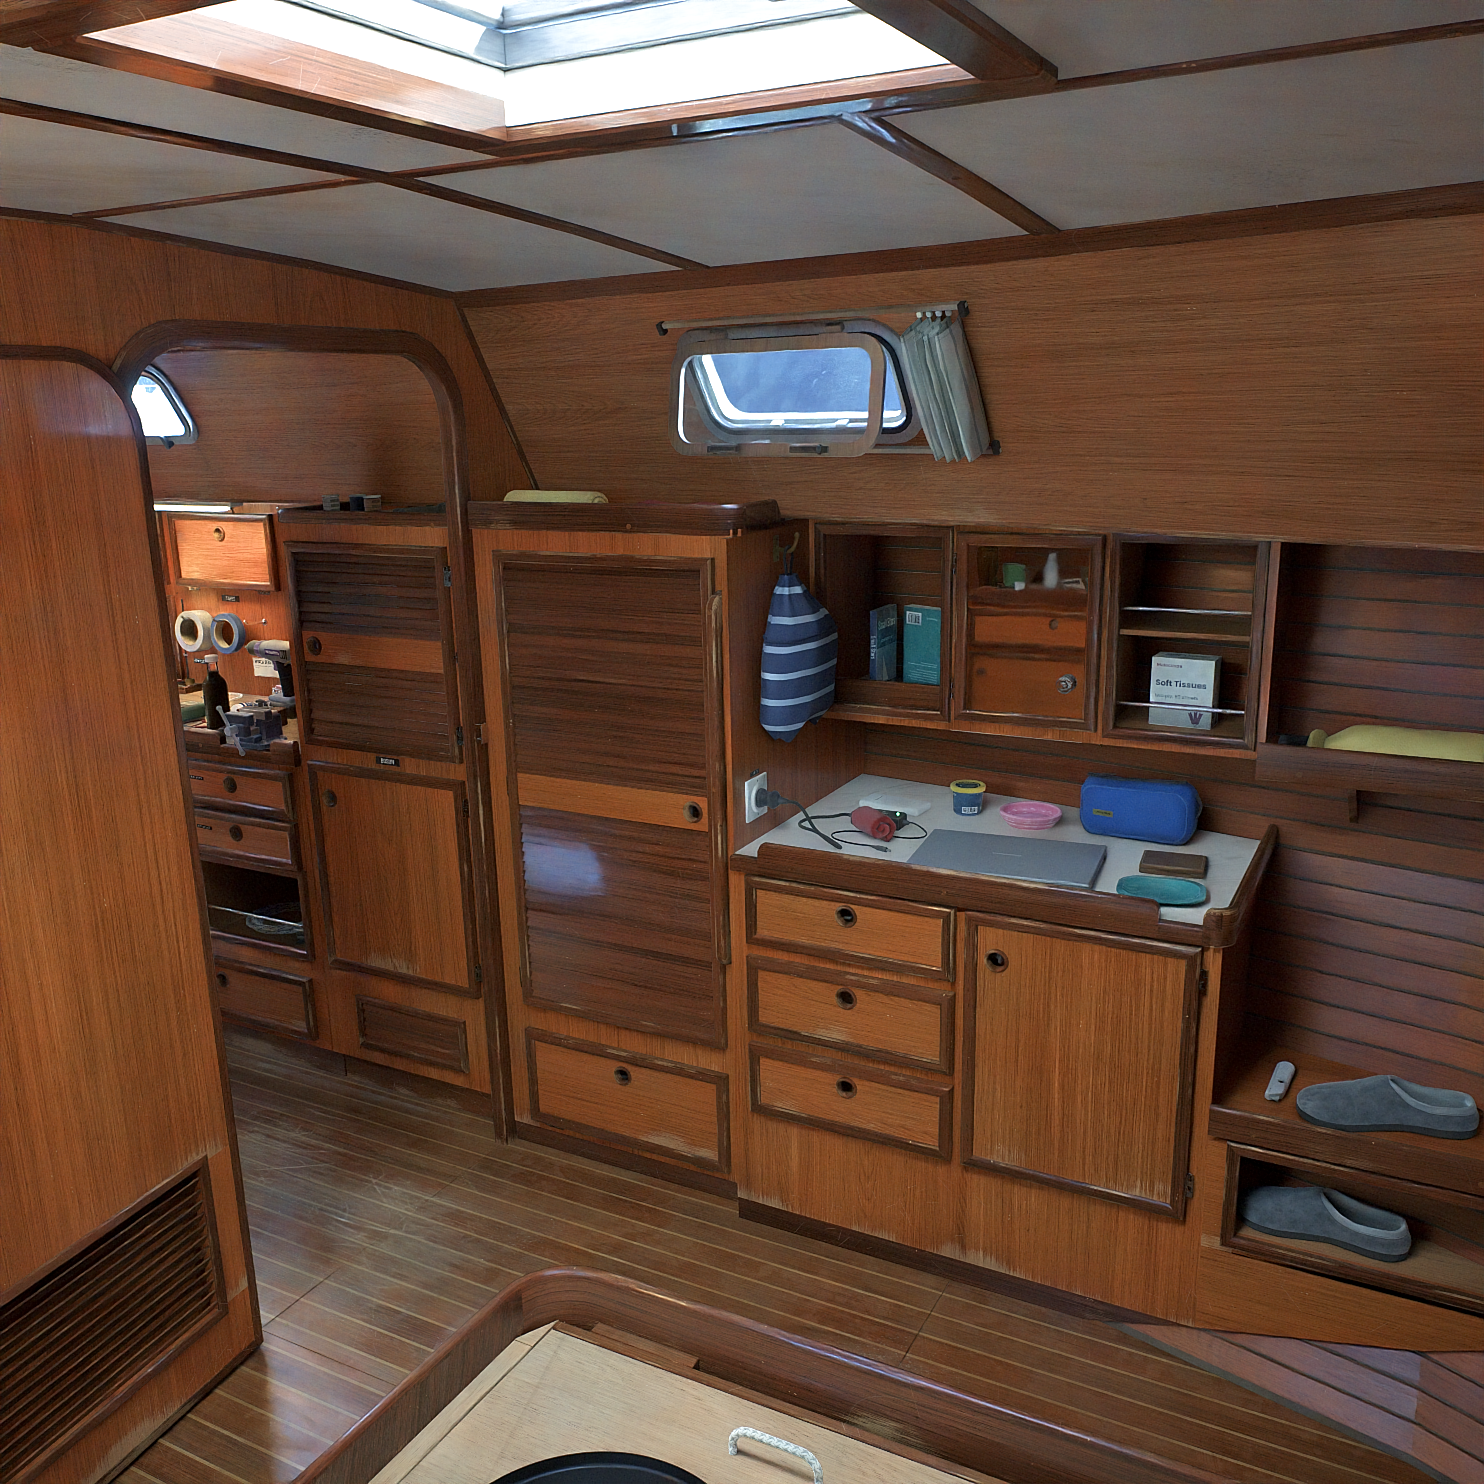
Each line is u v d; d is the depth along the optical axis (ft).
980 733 9.674
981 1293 8.337
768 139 4.634
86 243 6.423
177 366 10.354
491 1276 8.608
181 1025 7.195
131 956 6.842
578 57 4.204
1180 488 6.764
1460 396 5.581
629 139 4.331
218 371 10.202
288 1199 9.502
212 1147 7.478
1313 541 6.482
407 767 9.914
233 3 3.408
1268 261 5.694
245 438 10.646
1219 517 6.738
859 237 6.513
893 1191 8.513
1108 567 8.105
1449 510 5.954
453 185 5.503
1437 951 7.817
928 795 9.622
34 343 6.244
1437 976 7.790
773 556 8.548
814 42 3.846
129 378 6.669
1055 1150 7.855
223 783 10.830
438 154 4.887
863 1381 5.259
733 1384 5.477
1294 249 5.591
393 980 10.515
